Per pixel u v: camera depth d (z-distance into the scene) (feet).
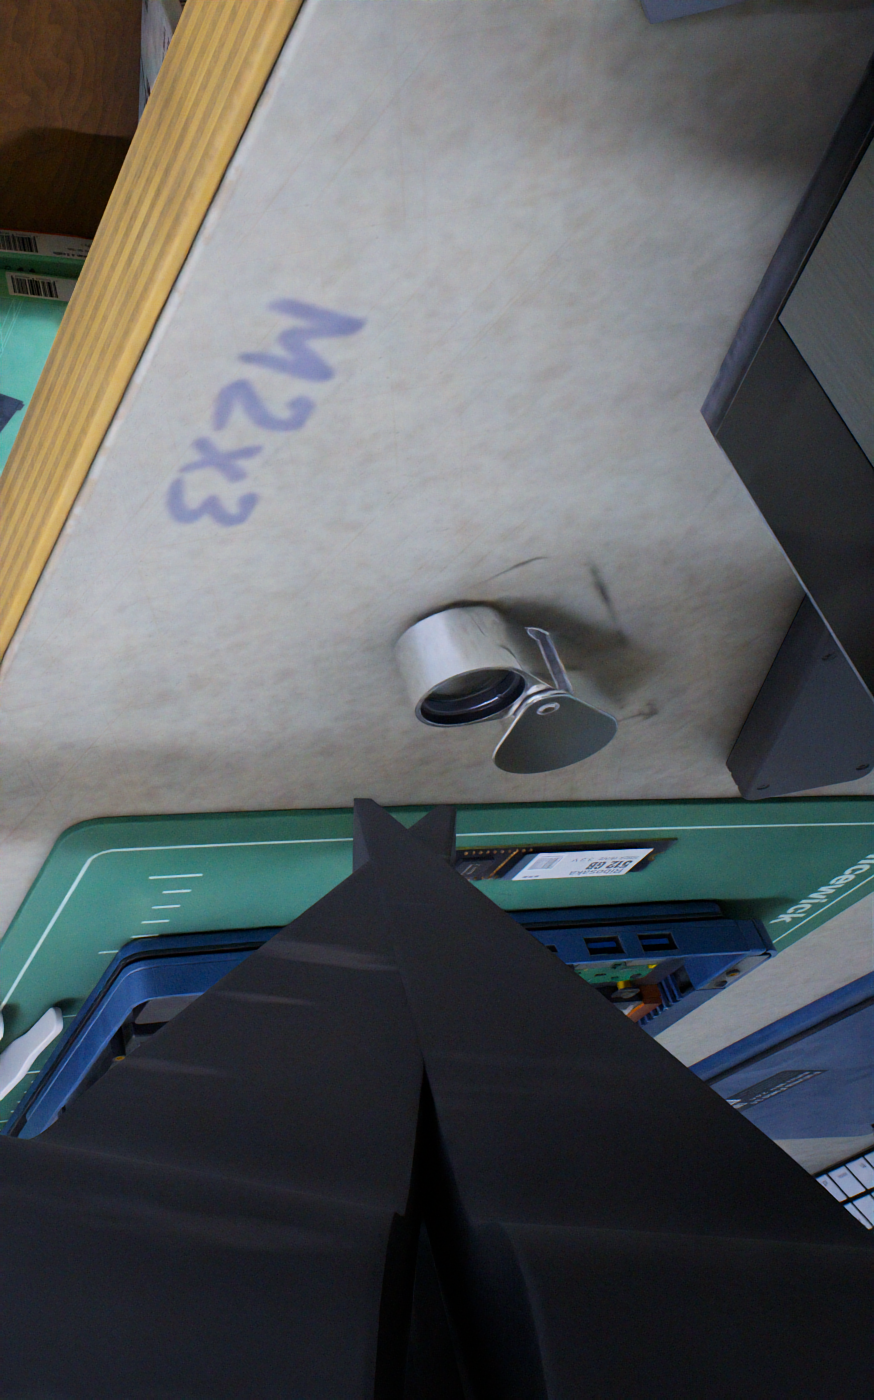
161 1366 0.189
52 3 2.622
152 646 1.030
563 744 1.131
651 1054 0.287
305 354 0.817
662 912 1.609
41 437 0.920
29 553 0.928
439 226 0.759
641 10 0.676
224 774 1.208
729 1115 0.268
